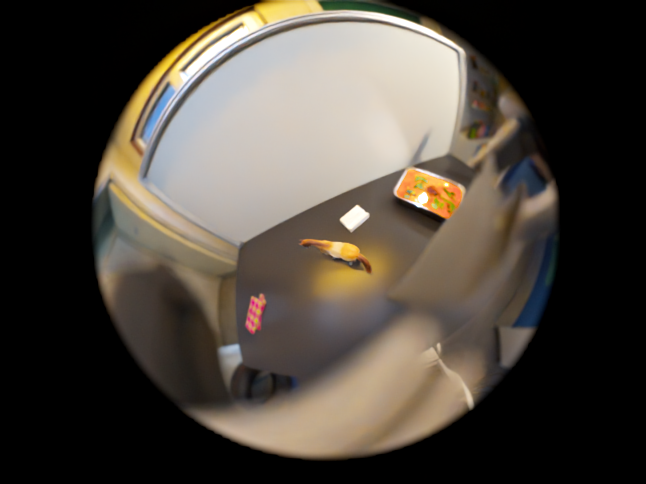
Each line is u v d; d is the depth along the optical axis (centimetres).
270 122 27.3
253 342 33.7
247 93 17.2
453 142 41.0
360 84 21.8
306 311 36.8
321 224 55.1
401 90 22.5
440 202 34.7
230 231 58.8
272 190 48.4
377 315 29.1
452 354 30.7
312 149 39.2
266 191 47.8
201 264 104.0
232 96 15.9
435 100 22.9
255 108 22.0
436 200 35.5
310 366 24.6
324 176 50.5
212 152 26.3
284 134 32.0
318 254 47.6
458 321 16.6
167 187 23.6
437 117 30.2
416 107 27.8
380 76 18.8
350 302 34.2
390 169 55.1
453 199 32.4
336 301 35.8
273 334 34.5
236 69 9.4
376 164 51.1
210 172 31.2
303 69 15.9
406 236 38.5
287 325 35.5
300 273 45.8
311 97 24.1
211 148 25.1
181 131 14.4
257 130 27.8
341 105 27.8
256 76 13.9
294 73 16.5
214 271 128.6
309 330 32.6
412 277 6.4
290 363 26.3
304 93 22.6
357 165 49.6
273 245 58.9
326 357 25.7
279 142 33.7
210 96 12.2
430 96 21.9
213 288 146.1
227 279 161.2
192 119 14.2
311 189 54.3
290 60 12.6
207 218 45.8
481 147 55.9
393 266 35.3
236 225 57.0
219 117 19.0
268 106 22.9
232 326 110.4
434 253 5.9
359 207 49.6
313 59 13.5
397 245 38.3
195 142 20.3
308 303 38.3
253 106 21.2
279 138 32.5
